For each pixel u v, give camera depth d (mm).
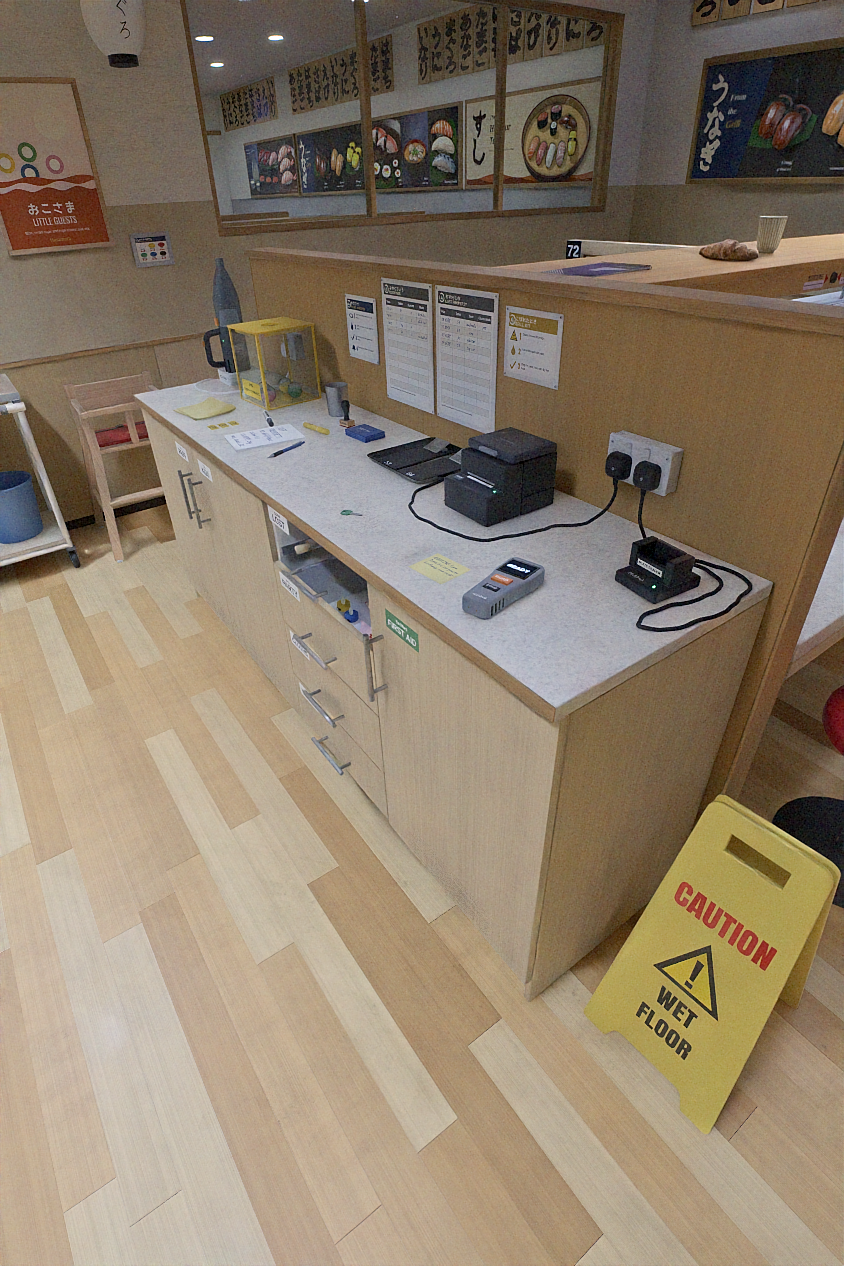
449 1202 1098
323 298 2015
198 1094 1247
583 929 1358
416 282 1608
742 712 1263
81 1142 1181
